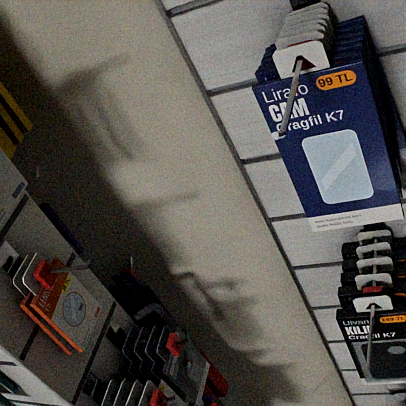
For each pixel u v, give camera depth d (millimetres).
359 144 449
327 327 822
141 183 724
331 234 673
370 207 495
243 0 483
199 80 557
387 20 459
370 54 464
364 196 488
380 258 595
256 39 509
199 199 717
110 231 817
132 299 784
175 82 594
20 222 565
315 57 405
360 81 407
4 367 548
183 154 668
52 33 585
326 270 725
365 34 455
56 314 552
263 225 722
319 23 430
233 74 544
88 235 839
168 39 556
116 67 598
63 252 620
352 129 440
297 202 649
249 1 482
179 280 863
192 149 658
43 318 553
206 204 721
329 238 679
